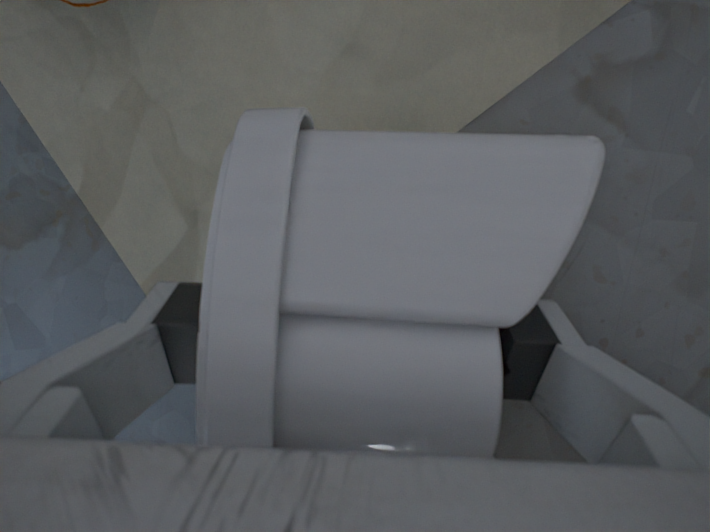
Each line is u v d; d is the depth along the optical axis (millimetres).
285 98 123
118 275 138
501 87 112
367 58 118
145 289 136
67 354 68
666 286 109
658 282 109
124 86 132
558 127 111
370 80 118
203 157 129
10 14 138
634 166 108
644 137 107
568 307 113
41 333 145
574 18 108
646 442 58
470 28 113
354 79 119
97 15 132
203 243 131
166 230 133
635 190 108
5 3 138
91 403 70
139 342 75
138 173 134
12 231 144
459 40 113
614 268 111
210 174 129
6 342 148
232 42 125
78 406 60
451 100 115
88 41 133
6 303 147
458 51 114
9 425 56
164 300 83
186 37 127
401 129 118
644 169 108
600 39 107
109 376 71
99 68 133
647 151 107
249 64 124
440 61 115
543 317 84
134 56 131
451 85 114
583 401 75
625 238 110
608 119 108
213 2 125
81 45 134
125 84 132
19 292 145
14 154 142
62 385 64
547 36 109
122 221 136
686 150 106
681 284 108
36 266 143
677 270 108
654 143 107
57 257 142
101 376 70
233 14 124
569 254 112
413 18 115
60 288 142
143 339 75
